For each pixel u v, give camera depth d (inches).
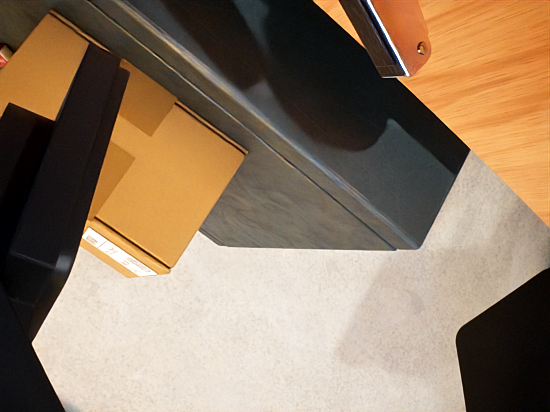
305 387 44.59
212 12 16.42
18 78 17.27
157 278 40.64
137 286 40.07
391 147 18.53
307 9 17.62
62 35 17.82
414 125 18.93
